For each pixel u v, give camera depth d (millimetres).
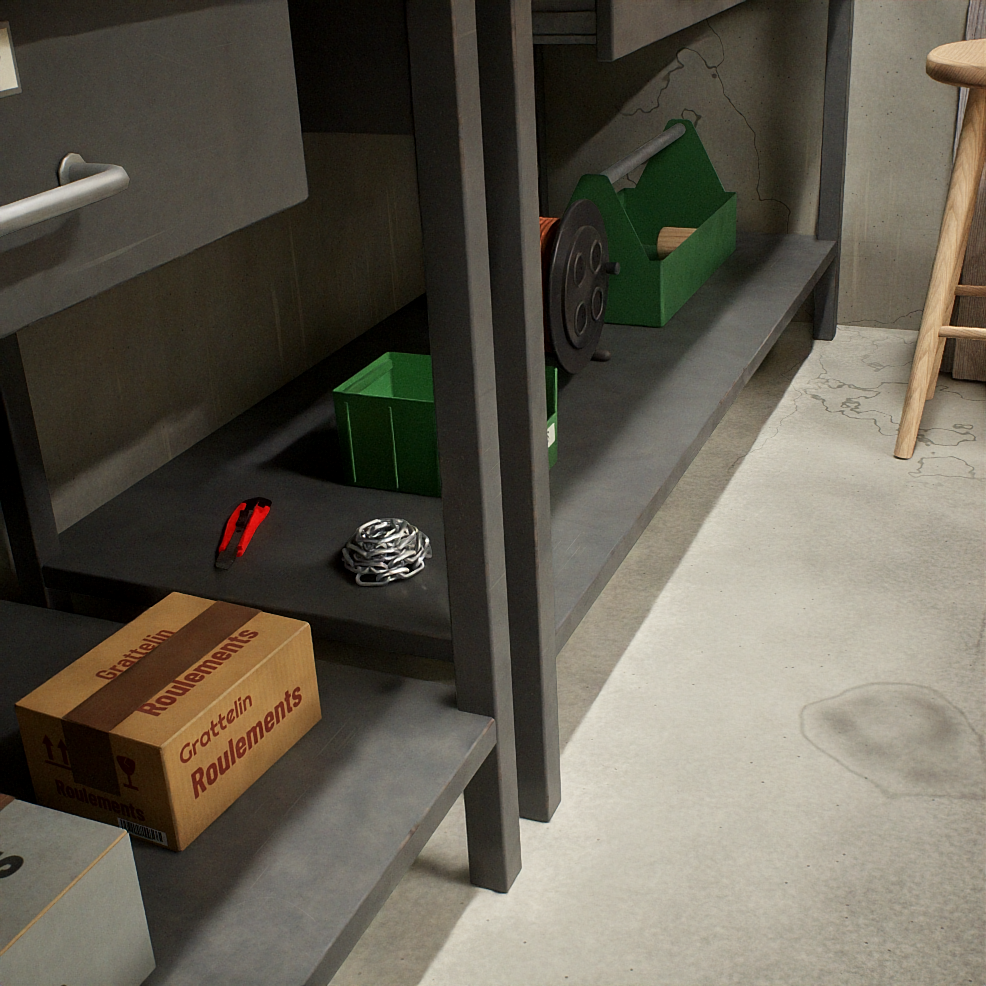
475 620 1175
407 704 1238
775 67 2610
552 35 1335
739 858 1324
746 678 1610
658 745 1498
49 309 625
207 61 712
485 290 1073
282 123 784
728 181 2735
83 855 883
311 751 1180
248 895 1018
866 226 2664
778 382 2488
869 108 2573
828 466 2143
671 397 1898
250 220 766
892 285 2691
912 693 1564
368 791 1124
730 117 2682
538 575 1268
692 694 1585
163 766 1032
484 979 1198
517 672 1321
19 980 824
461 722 1208
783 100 2629
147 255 685
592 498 1613
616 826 1377
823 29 2548
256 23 749
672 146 2533
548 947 1230
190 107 703
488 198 1131
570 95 2790
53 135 613
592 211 1882
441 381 1091
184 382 1871
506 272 1152
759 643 1679
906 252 2654
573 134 2821
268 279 2034
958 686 1572
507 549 1267
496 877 1291
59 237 625
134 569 1509
